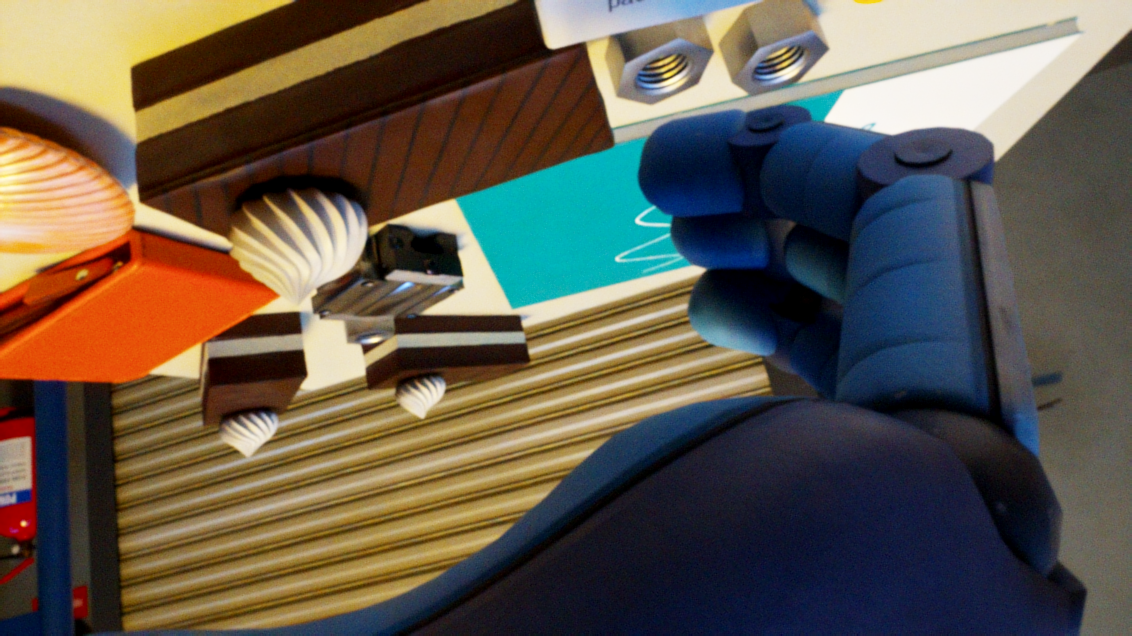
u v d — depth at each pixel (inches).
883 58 10.13
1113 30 11.15
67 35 5.99
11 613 78.56
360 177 6.64
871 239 2.32
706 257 4.01
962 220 2.17
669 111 10.10
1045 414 57.29
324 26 6.07
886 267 2.14
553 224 12.66
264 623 68.17
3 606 79.06
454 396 67.56
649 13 4.17
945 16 9.39
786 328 3.92
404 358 16.68
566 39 4.25
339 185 6.69
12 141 6.28
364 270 11.27
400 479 67.59
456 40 5.72
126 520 75.01
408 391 17.17
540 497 63.48
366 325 15.69
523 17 5.62
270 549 69.66
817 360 3.73
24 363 10.79
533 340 66.62
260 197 6.46
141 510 74.43
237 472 72.47
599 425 63.50
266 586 68.59
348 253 6.86
